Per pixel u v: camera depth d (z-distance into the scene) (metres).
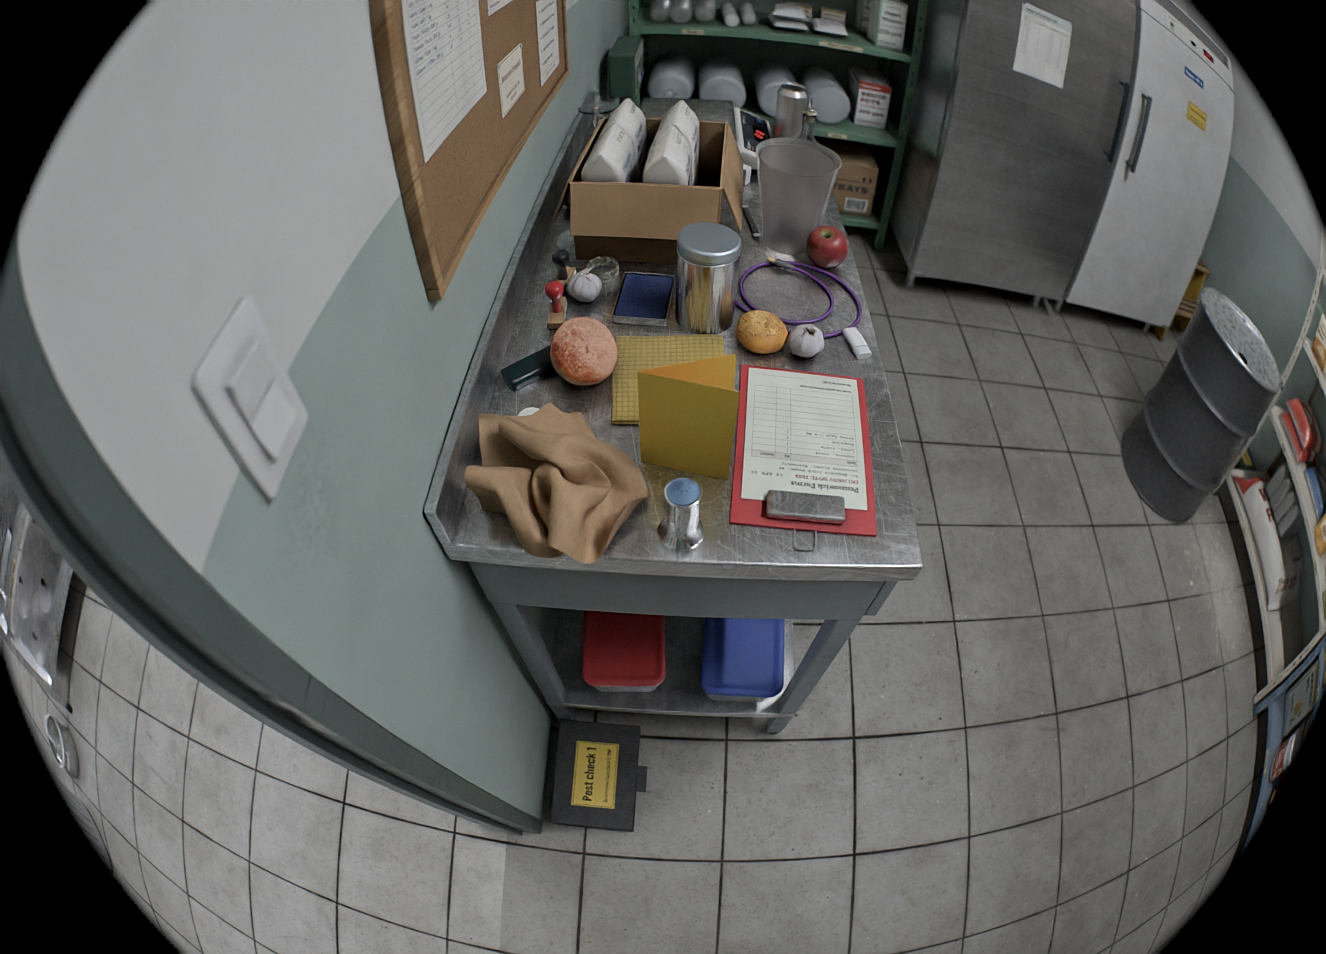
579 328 0.817
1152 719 1.277
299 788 1.205
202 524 0.287
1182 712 1.264
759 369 0.864
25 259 0.096
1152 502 1.724
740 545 0.707
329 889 1.042
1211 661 1.348
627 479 0.739
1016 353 2.176
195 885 0.894
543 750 1.287
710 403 0.666
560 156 1.131
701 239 0.817
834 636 0.880
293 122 0.320
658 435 0.729
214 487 0.300
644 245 0.990
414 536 0.632
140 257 0.204
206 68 0.200
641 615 1.243
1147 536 1.670
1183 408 1.484
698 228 0.834
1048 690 1.390
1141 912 0.834
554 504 0.665
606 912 1.101
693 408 0.678
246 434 0.325
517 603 0.837
